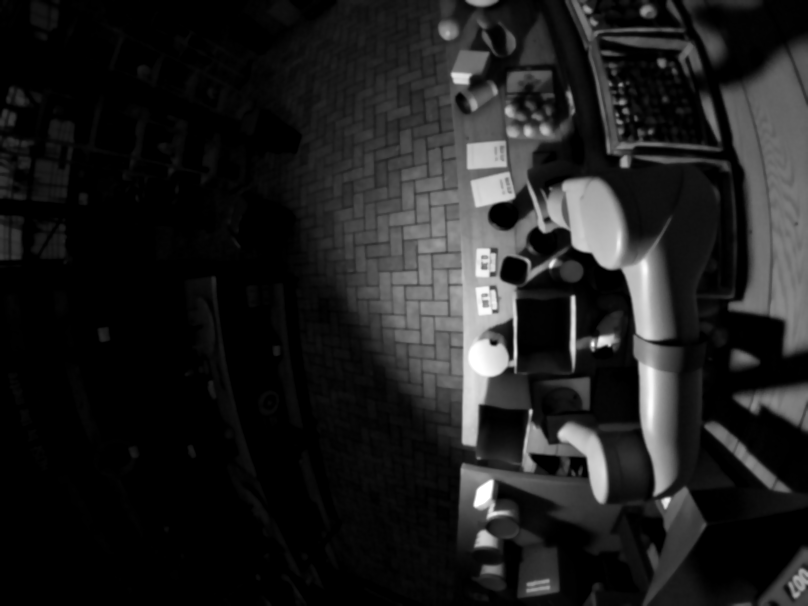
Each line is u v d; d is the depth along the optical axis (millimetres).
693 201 84
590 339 503
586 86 441
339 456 2053
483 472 636
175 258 3487
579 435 283
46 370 597
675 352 94
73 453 630
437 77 1387
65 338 714
